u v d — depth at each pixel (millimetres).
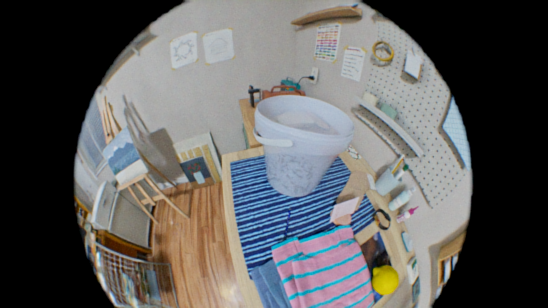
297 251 233
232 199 315
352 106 415
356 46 194
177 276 717
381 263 197
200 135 971
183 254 868
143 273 373
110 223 306
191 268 803
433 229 119
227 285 764
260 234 262
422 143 150
